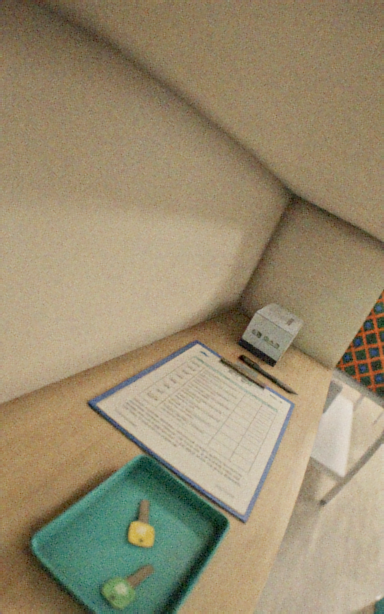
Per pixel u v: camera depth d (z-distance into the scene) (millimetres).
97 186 292
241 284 894
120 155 293
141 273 441
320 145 243
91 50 204
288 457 461
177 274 534
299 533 1509
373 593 1247
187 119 341
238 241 693
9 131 192
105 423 377
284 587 1183
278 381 654
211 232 556
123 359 511
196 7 110
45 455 299
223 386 559
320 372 815
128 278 421
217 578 253
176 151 359
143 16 137
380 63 91
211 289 711
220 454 407
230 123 331
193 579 231
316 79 131
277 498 377
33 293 294
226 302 864
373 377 1579
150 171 342
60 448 316
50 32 171
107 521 263
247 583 257
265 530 325
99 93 234
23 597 175
